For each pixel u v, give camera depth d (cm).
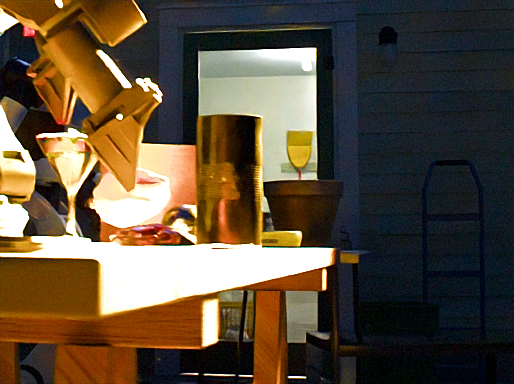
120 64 700.1
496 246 620.5
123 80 142.5
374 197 644.5
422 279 628.2
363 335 394.1
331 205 346.6
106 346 96.6
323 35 672.0
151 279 75.5
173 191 238.1
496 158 630.6
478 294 617.5
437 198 635.0
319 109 663.9
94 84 140.8
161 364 654.9
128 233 163.0
